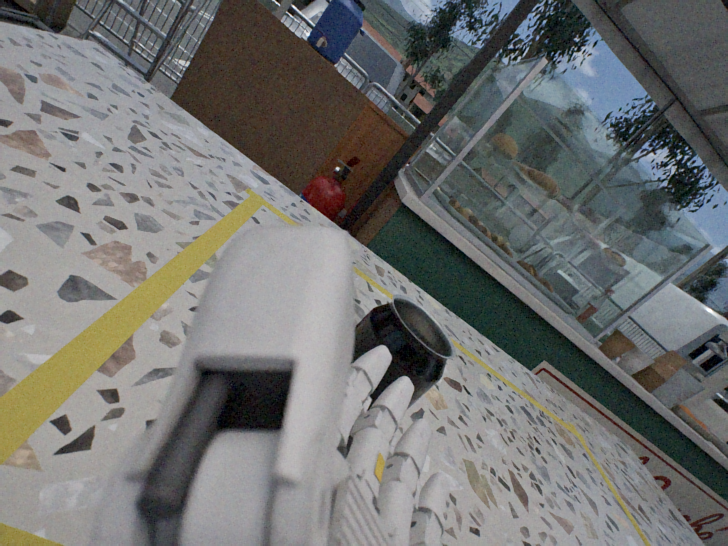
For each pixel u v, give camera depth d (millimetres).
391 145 1500
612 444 857
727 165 3279
